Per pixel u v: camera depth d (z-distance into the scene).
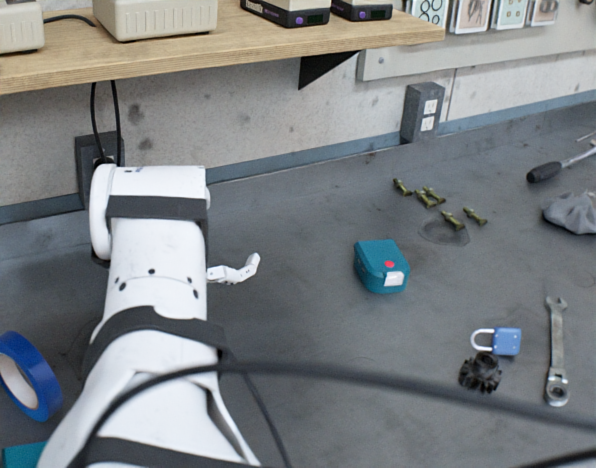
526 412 0.127
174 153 1.055
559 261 0.975
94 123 0.844
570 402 0.680
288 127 1.131
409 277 0.957
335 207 1.159
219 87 1.038
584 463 0.581
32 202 0.981
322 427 0.688
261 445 0.666
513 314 0.858
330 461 0.641
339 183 1.226
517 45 1.271
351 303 0.902
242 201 1.143
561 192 1.199
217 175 1.105
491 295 0.904
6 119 0.912
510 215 1.122
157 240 0.442
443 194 1.201
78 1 0.884
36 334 0.833
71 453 0.295
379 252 0.958
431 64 1.181
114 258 0.447
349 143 1.204
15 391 0.705
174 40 0.734
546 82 1.413
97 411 0.317
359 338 0.831
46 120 0.939
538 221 1.098
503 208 1.146
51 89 0.922
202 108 1.041
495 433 0.654
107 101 0.967
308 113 1.137
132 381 0.354
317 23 0.804
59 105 0.937
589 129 1.508
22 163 0.951
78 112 0.955
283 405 0.722
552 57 1.386
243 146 1.107
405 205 1.164
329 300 0.910
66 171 0.987
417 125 1.204
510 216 1.118
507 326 0.835
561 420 0.123
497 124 1.370
